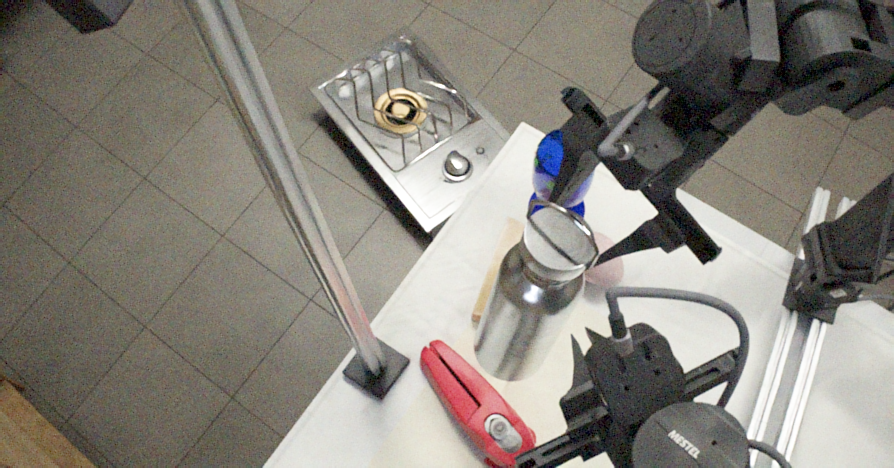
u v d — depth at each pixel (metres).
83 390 1.872
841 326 0.971
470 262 1.030
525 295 0.642
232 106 0.441
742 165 2.060
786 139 2.088
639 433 0.423
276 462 0.931
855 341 0.961
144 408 1.849
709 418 0.414
